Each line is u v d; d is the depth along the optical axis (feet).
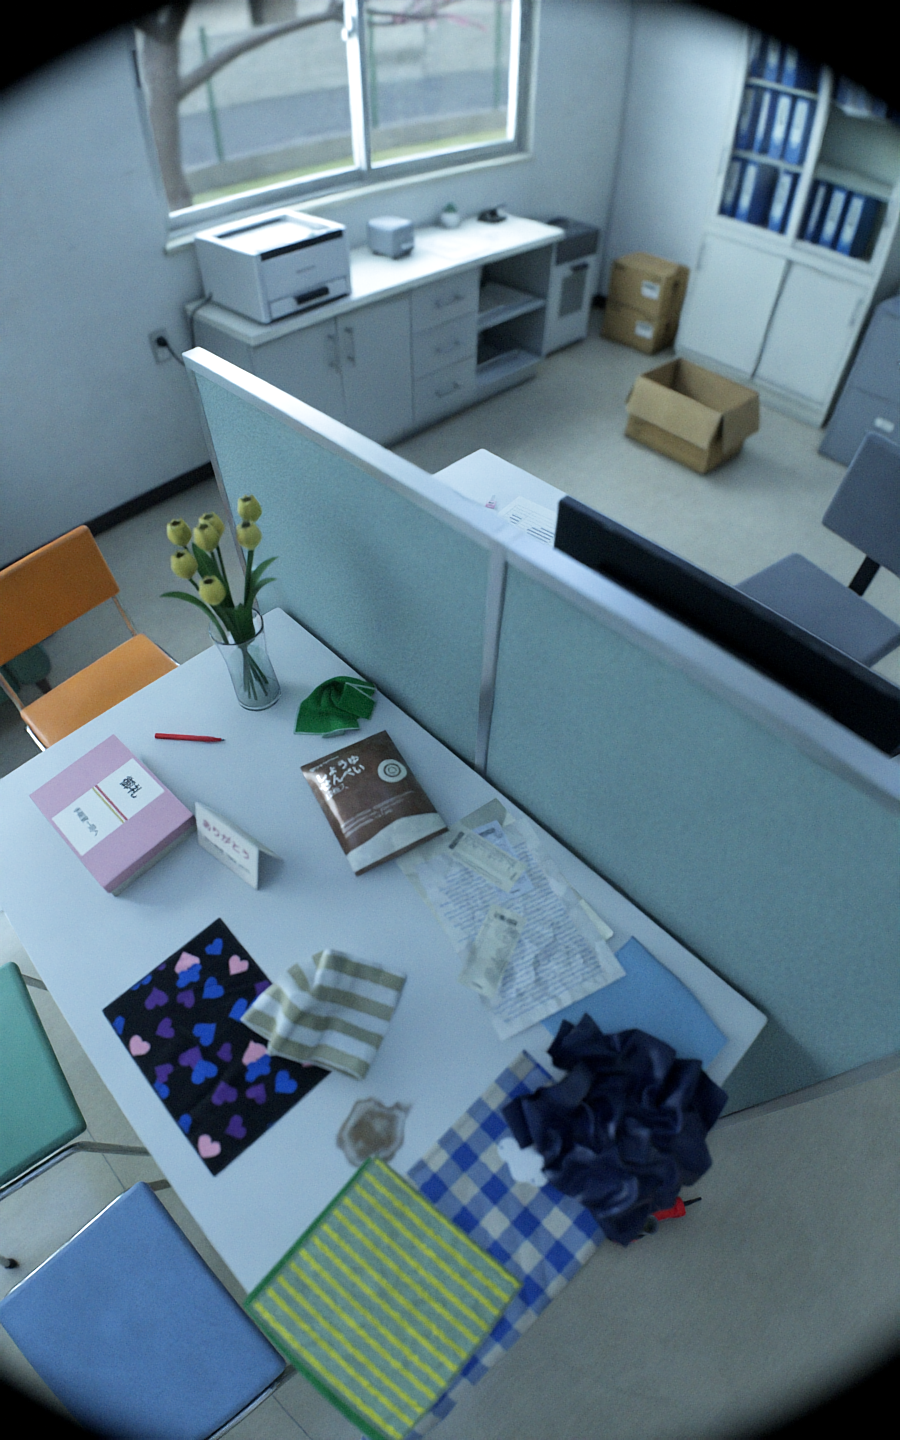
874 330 8.469
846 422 9.528
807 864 2.385
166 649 7.689
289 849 3.644
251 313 7.385
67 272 6.742
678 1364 3.861
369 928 3.380
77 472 8.265
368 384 8.848
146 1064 2.988
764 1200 4.453
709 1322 4.008
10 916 3.410
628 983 3.192
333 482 3.309
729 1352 3.880
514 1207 2.650
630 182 11.361
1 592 4.807
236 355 7.663
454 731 3.921
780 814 2.349
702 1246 4.300
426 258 8.652
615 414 10.729
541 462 9.876
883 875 2.135
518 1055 3.016
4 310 6.531
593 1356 3.925
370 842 3.529
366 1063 2.946
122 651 5.746
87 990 3.189
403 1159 2.768
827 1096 4.854
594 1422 3.669
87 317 7.200
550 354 12.045
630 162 11.113
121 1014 3.121
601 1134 2.685
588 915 3.405
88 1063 5.060
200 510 9.266
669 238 11.536
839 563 8.537
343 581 3.864
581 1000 3.145
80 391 7.674
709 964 3.299
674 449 9.806
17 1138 3.521
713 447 9.340
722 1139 4.716
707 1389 3.744
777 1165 4.587
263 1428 3.652
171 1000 3.165
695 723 2.414
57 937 3.347
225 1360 2.924
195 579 8.402
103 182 6.388
